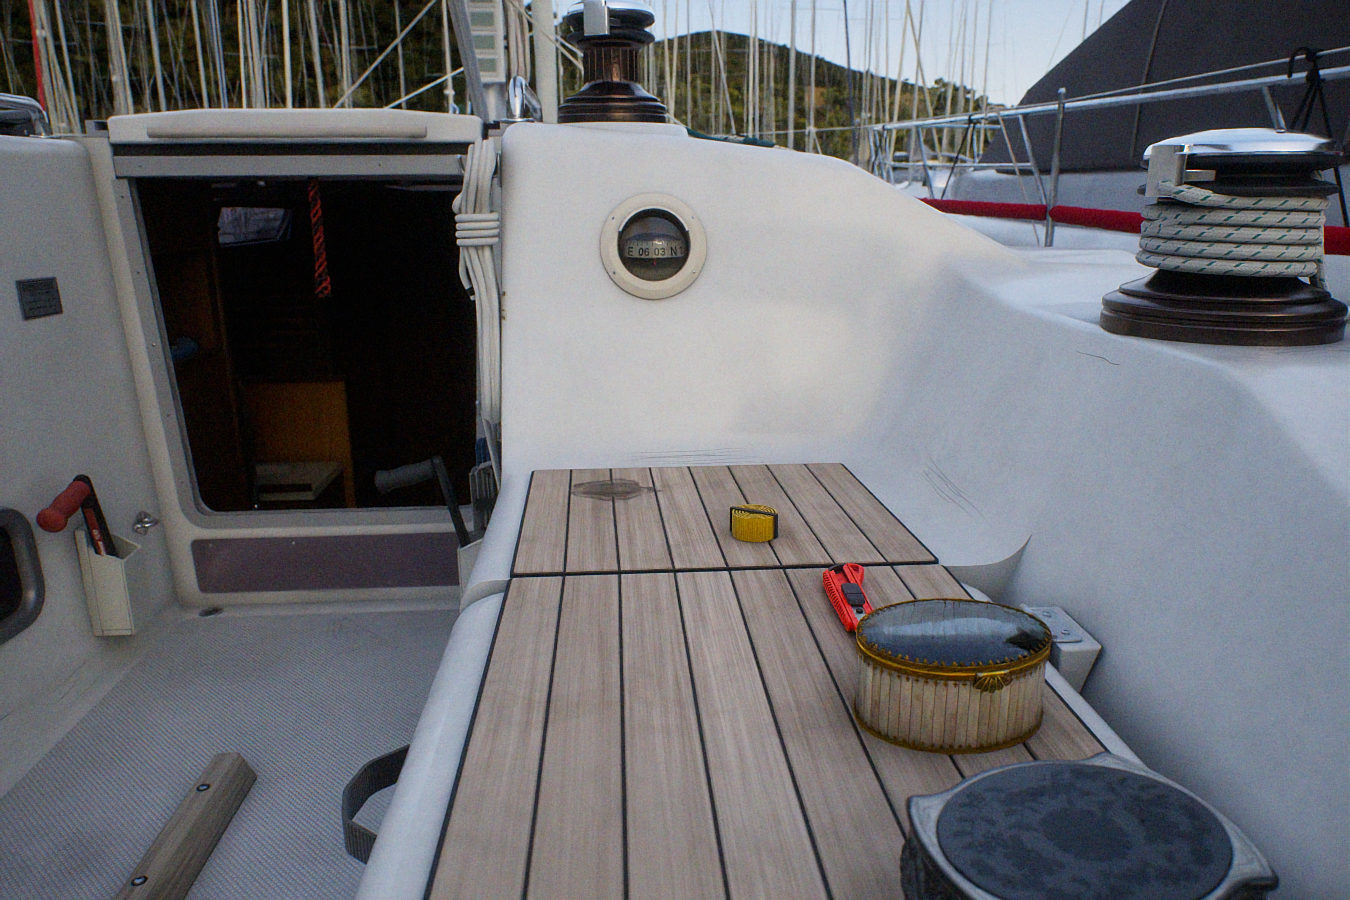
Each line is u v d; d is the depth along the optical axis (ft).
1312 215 2.711
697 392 4.201
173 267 7.236
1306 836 1.803
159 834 3.840
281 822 4.121
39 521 4.797
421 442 16.553
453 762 1.997
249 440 7.974
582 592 2.791
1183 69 12.572
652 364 4.189
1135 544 2.514
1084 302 3.725
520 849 1.703
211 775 4.224
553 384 4.162
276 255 13.821
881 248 4.256
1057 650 2.494
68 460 5.266
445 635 5.852
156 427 5.996
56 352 5.207
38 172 5.128
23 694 4.857
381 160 5.646
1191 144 2.732
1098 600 2.583
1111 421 2.805
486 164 3.963
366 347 16.078
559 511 3.499
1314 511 2.060
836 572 2.865
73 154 5.426
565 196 4.170
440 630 5.919
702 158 4.208
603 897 1.585
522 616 2.637
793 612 2.650
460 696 2.259
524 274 4.157
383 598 6.382
